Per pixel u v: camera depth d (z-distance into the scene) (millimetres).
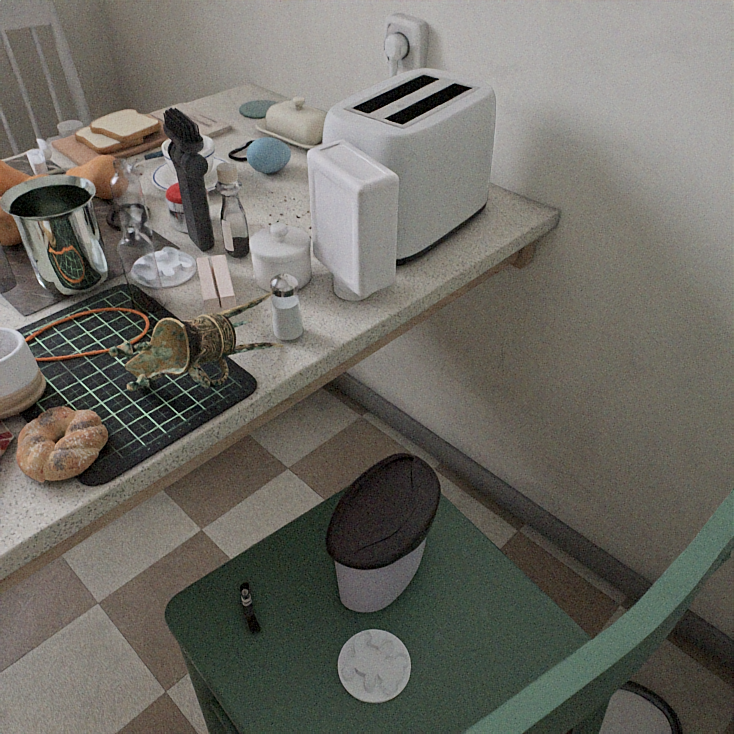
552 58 1010
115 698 1285
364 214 805
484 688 845
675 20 872
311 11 1314
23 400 761
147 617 1402
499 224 1087
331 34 1304
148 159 1229
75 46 1876
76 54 1887
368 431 1780
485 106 979
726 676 1318
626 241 1063
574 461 1378
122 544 1529
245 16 1458
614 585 1449
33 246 881
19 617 1403
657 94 928
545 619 911
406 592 939
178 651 1349
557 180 1100
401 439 1760
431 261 1009
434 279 975
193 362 752
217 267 944
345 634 895
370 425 1796
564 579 1466
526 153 1118
